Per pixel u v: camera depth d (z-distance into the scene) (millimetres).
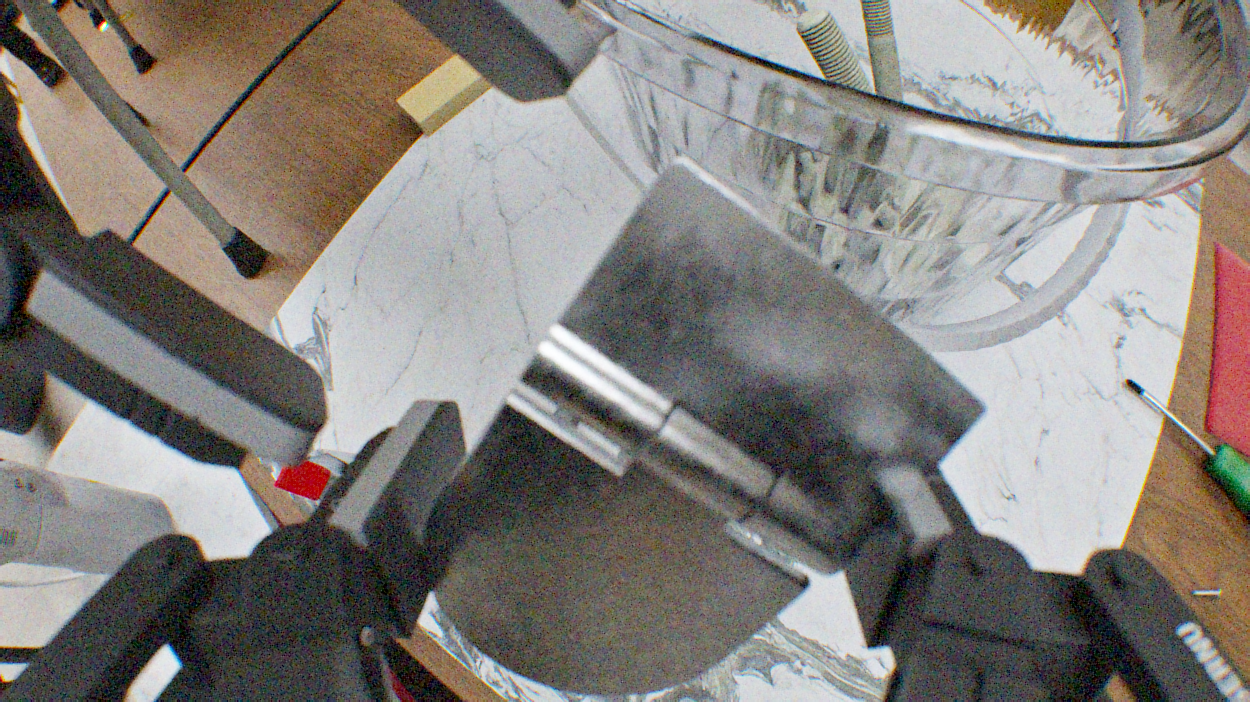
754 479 71
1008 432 328
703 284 65
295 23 576
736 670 309
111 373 51
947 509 73
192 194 377
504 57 67
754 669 307
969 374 344
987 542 57
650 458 71
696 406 70
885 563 69
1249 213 338
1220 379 303
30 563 333
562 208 426
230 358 59
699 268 65
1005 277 361
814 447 70
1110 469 305
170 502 512
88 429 563
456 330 406
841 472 71
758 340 67
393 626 77
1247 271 322
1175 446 299
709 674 310
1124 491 298
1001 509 313
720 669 310
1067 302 223
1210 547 269
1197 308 326
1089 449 313
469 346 400
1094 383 326
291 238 460
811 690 298
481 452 75
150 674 450
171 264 480
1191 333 321
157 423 55
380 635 71
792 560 326
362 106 500
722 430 72
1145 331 329
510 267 416
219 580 63
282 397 61
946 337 213
